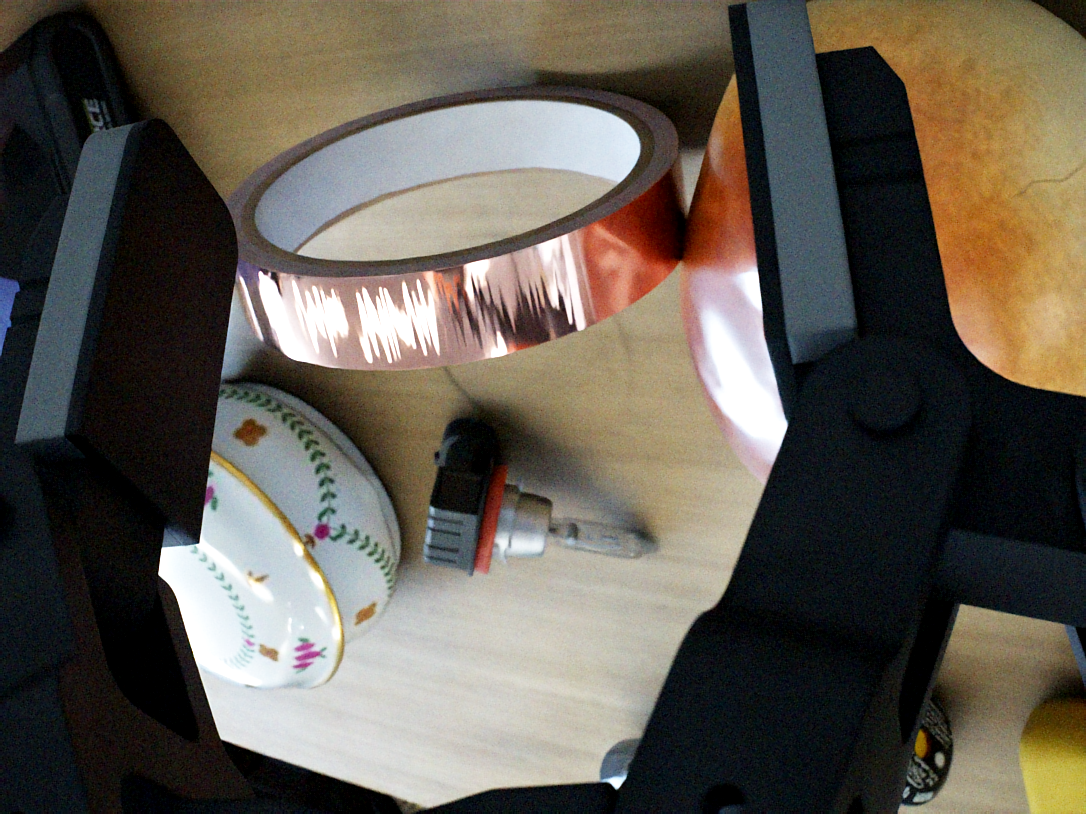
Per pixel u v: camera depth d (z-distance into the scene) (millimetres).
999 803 361
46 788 92
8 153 381
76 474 118
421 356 254
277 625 403
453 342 252
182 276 137
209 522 394
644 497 372
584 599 408
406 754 515
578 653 424
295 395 431
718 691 83
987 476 96
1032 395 98
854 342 98
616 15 296
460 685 469
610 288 258
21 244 372
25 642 104
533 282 249
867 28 225
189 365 136
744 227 244
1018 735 344
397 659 481
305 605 402
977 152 214
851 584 90
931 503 91
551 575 411
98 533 118
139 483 123
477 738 482
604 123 300
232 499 395
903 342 97
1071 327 220
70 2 391
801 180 108
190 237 139
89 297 122
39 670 102
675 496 366
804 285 103
